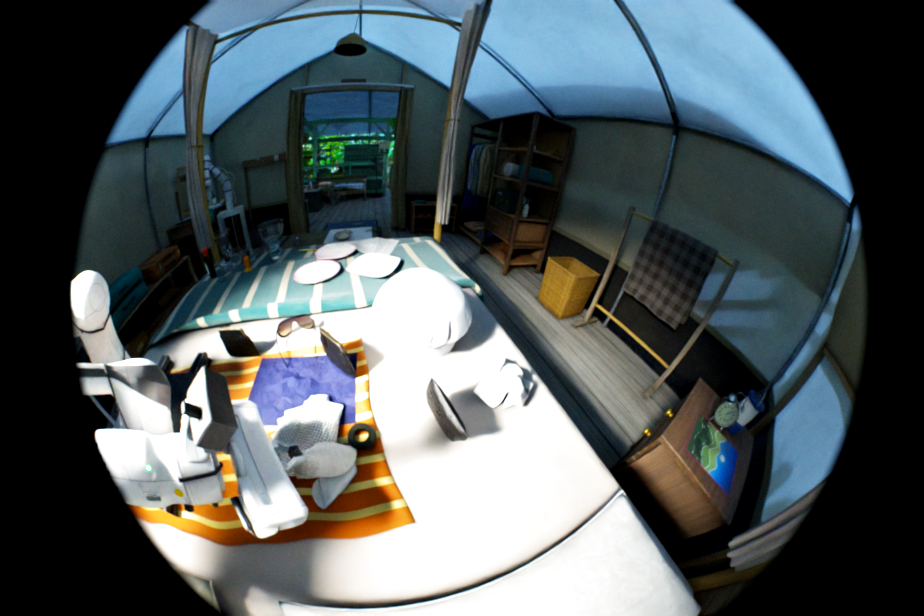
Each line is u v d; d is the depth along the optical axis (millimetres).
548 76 1303
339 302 684
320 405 381
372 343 595
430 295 499
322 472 254
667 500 346
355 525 228
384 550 205
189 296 530
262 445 187
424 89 2253
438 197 1275
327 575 134
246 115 1360
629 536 167
